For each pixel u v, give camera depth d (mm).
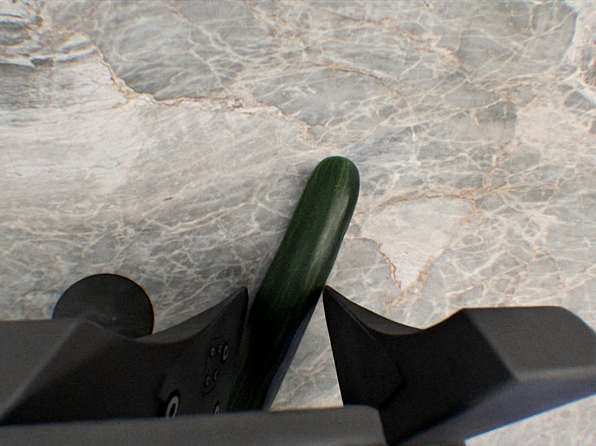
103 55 160
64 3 159
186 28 165
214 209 162
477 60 180
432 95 176
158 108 161
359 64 173
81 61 159
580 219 181
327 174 134
